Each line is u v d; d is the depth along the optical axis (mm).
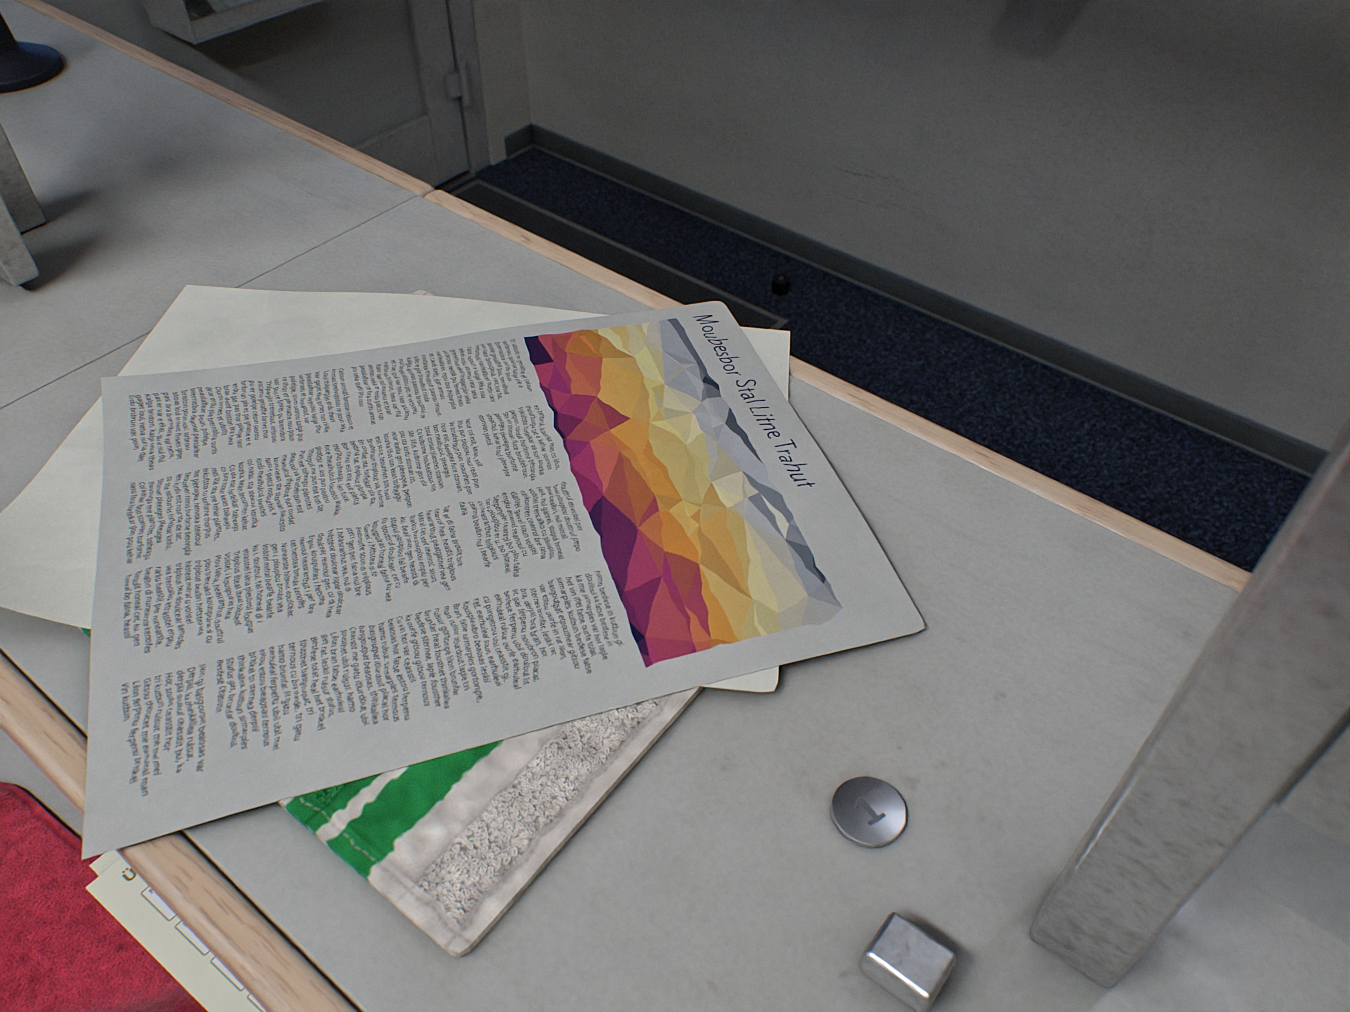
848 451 436
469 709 337
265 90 2233
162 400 435
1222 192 1852
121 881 453
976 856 311
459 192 2725
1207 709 205
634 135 2667
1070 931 279
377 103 2478
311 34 2259
